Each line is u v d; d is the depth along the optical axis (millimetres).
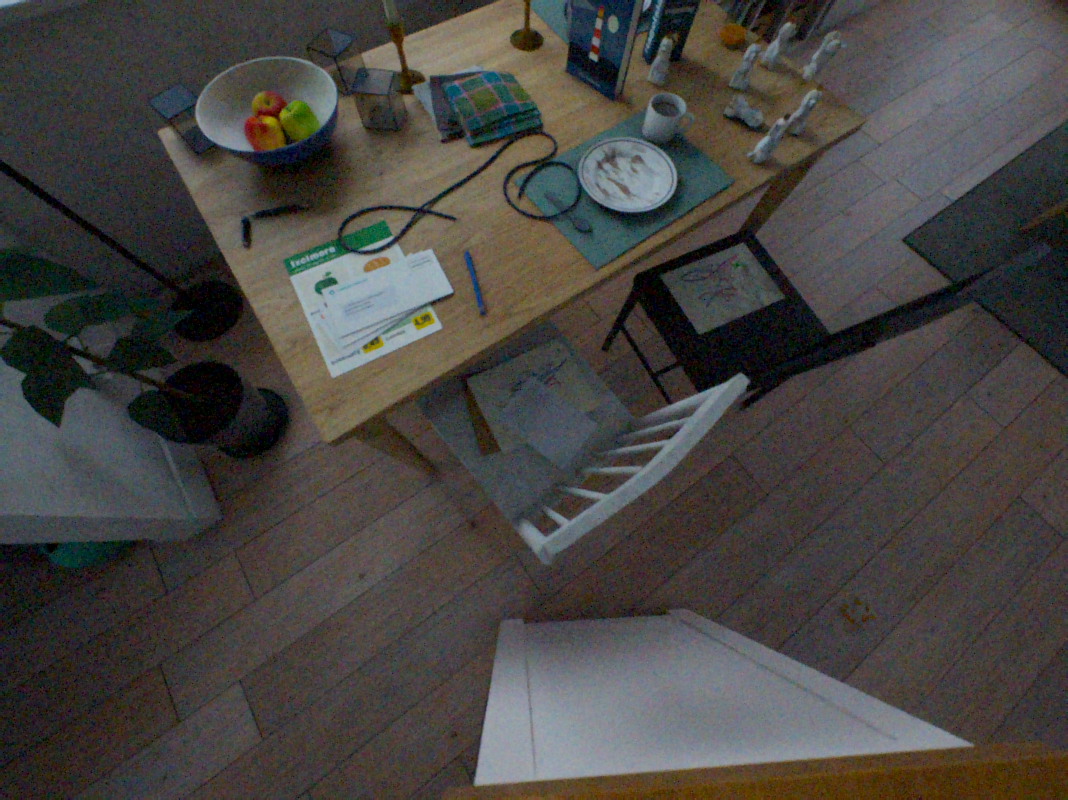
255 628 1185
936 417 1475
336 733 1106
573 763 474
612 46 821
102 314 806
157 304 870
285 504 1305
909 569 1294
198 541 1260
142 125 1174
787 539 1314
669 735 525
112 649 1157
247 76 795
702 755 465
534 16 1004
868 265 1700
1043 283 1688
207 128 740
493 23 989
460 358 681
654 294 1084
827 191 1835
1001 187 1868
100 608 1191
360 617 1203
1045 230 1787
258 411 1246
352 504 1311
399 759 1091
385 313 700
